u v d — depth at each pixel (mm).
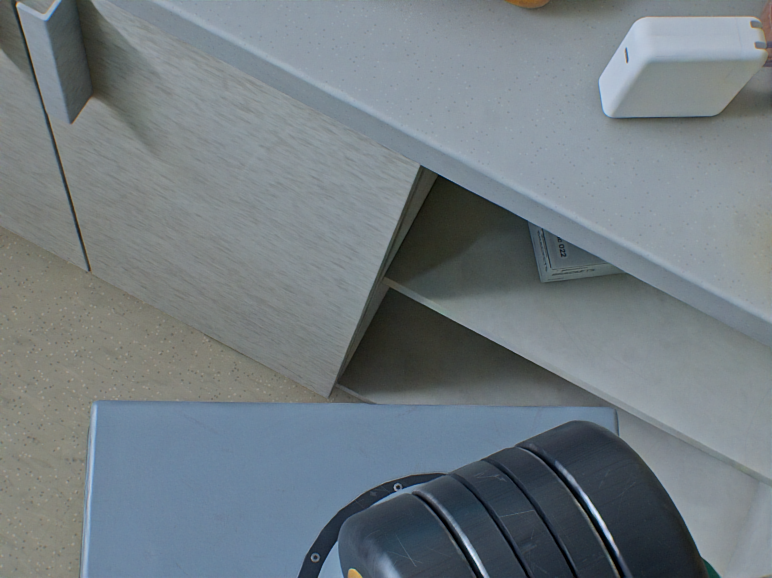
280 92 828
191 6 745
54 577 1485
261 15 750
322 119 834
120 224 1255
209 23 744
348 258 1037
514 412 685
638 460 456
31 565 1486
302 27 751
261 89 838
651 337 1151
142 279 1397
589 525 438
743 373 1152
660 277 748
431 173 1000
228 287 1269
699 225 745
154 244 1260
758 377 1153
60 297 1598
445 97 749
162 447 652
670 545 437
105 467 644
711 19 698
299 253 1082
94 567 627
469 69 758
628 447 463
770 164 765
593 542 434
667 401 1132
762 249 745
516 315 1139
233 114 894
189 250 1223
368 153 846
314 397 1601
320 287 1135
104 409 654
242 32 744
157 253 1282
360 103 740
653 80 711
